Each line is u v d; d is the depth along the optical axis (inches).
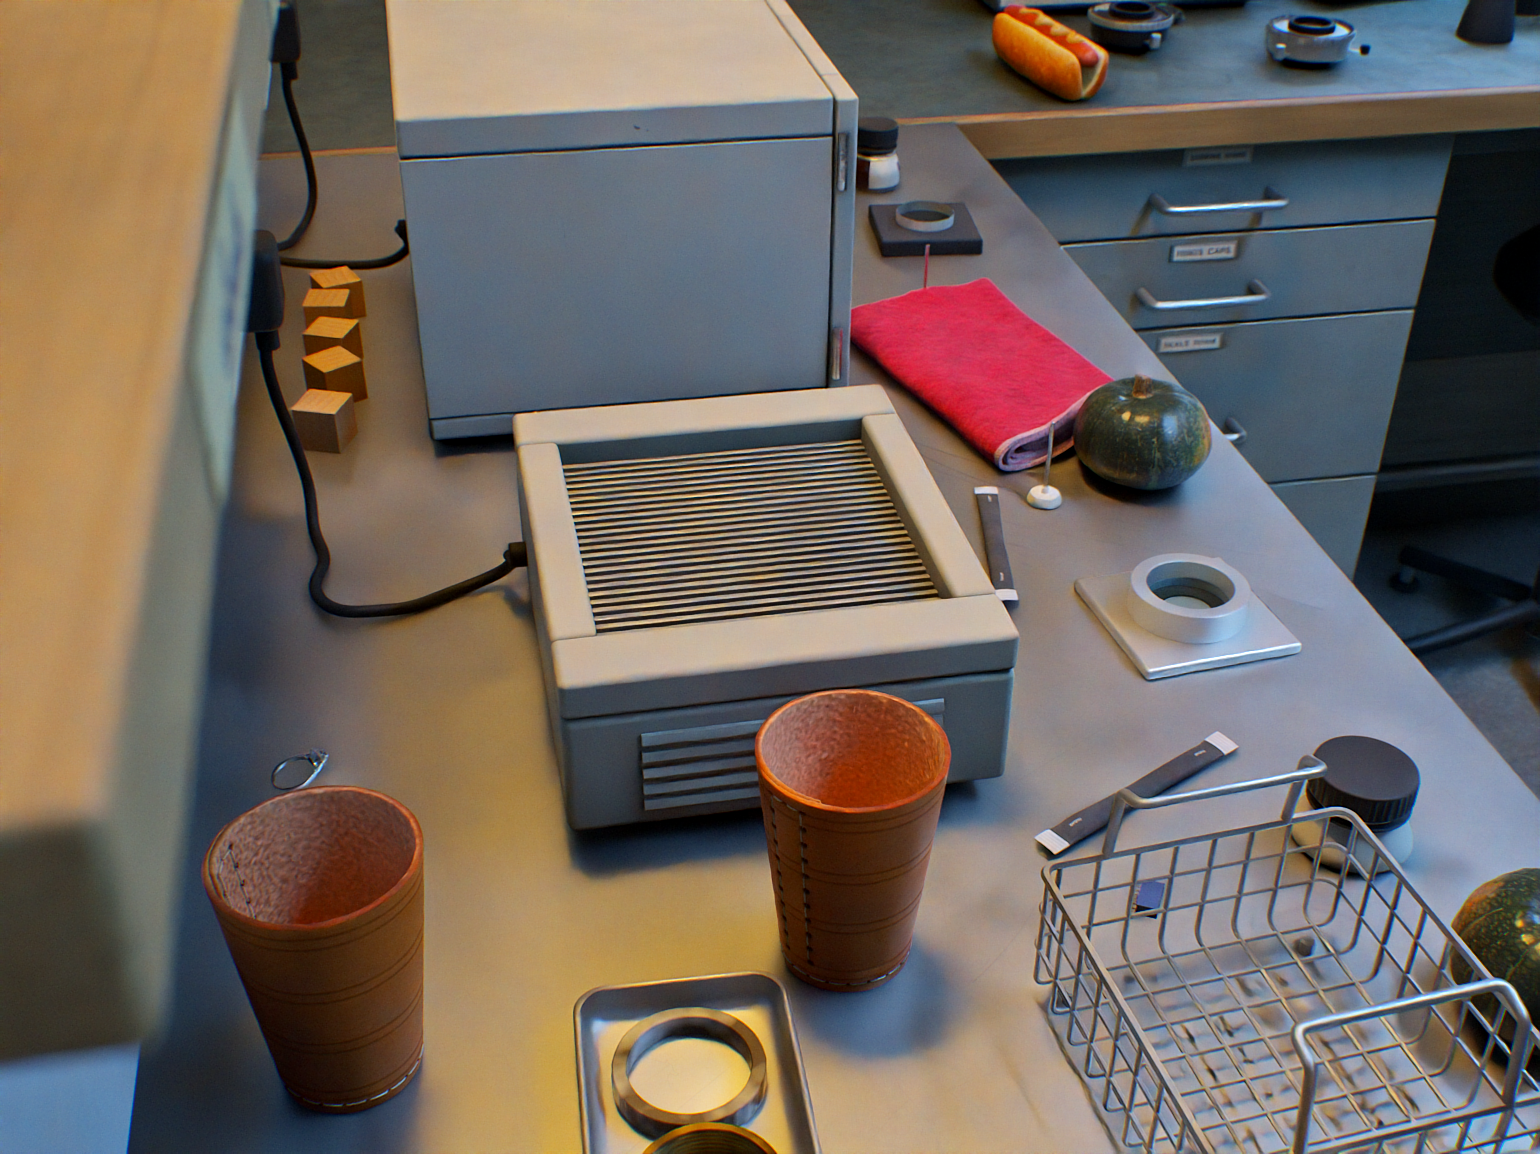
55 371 5.53
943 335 41.92
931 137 55.57
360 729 30.03
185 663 5.13
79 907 3.92
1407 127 60.47
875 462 32.07
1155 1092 23.77
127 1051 4.20
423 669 31.50
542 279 36.16
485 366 36.96
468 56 36.99
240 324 7.34
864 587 28.95
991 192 51.66
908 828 23.28
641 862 27.38
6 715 4.07
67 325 5.81
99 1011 4.10
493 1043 24.28
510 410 37.64
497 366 37.01
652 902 26.65
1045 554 35.09
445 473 37.35
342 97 57.80
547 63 36.69
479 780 28.96
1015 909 26.66
